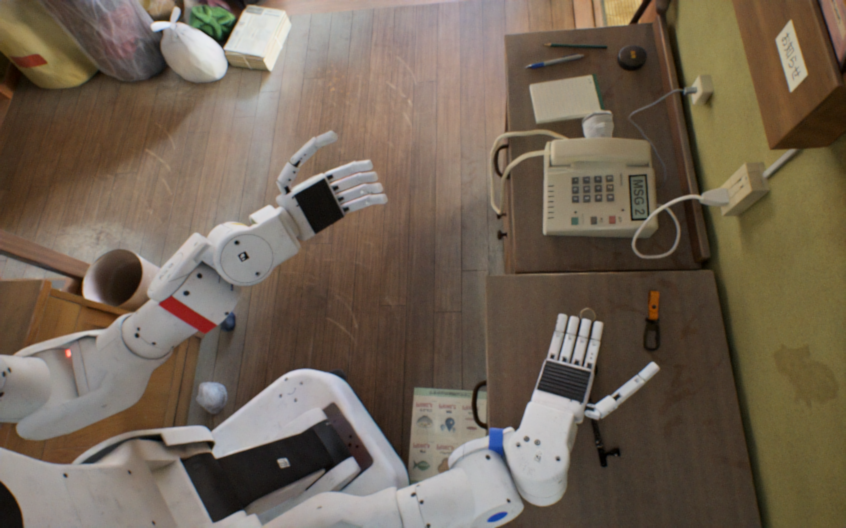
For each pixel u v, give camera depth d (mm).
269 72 2145
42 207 2044
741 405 783
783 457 675
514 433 627
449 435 1550
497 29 2075
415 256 1770
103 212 1999
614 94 1023
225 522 712
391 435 1572
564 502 745
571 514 739
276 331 1737
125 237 1945
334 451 1109
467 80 2005
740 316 780
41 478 458
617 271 903
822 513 598
